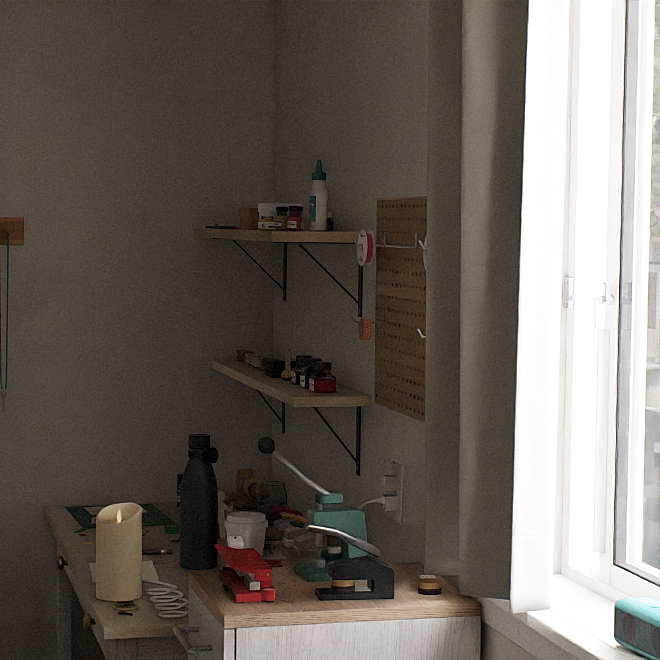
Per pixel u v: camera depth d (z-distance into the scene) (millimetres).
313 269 3922
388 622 2708
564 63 2310
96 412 4248
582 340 2698
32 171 4169
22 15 4138
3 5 4125
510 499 2386
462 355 2402
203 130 4272
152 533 3854
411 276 3091
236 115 4291
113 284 4238
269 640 2659
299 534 3713
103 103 4203
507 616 2633
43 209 4182
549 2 2294
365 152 3476
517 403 2283
